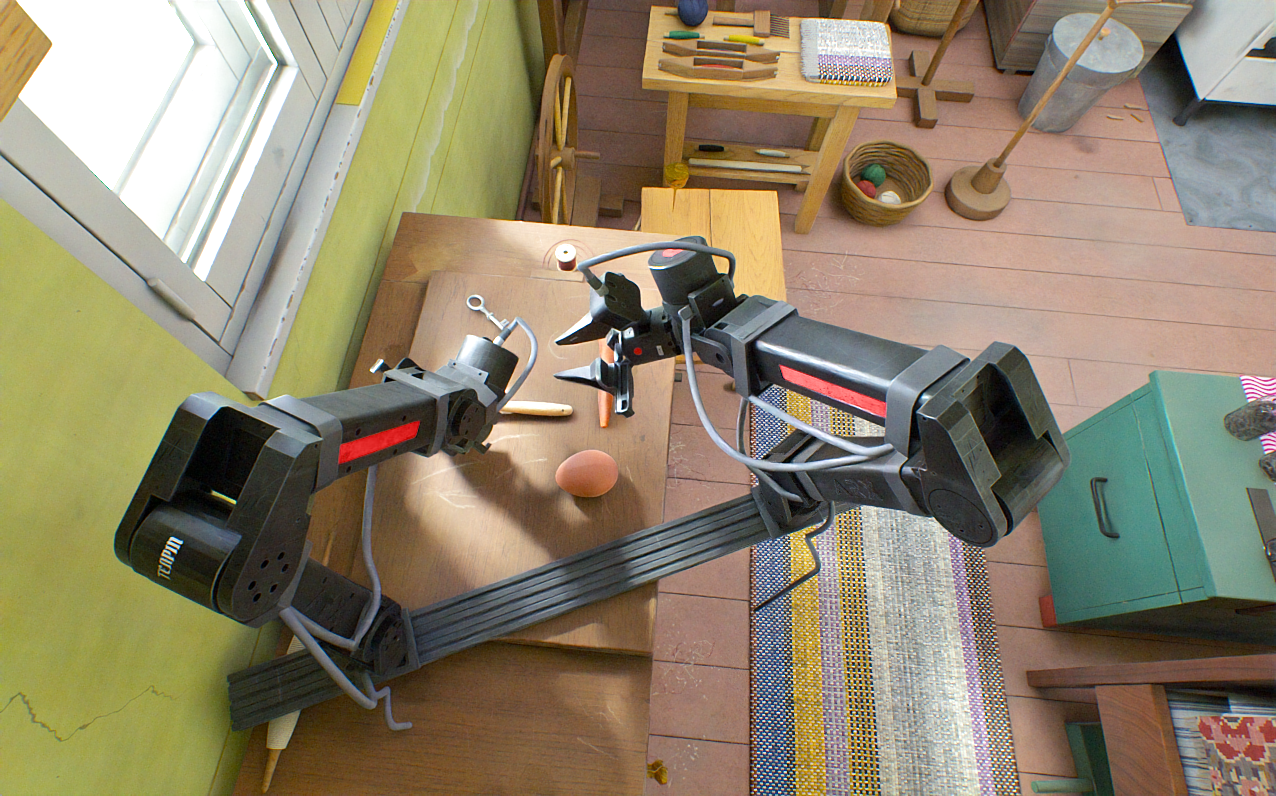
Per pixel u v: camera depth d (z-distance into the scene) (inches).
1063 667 58.65
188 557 14.69
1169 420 47.21
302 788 28.49
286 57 31.98
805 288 75.08
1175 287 76.16
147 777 24.74
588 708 30.02
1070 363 71.64
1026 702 57.36
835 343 20.47
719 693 57.17
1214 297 75.68
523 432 34.00
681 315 24.73
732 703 56.86
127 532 15.00
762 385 23.61
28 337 18.45
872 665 58.33
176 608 25.48
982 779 54.64
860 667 58.24
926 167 77.13
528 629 29.98
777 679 57.54
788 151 74.76
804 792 53.99
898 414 18.02
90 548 21.20
